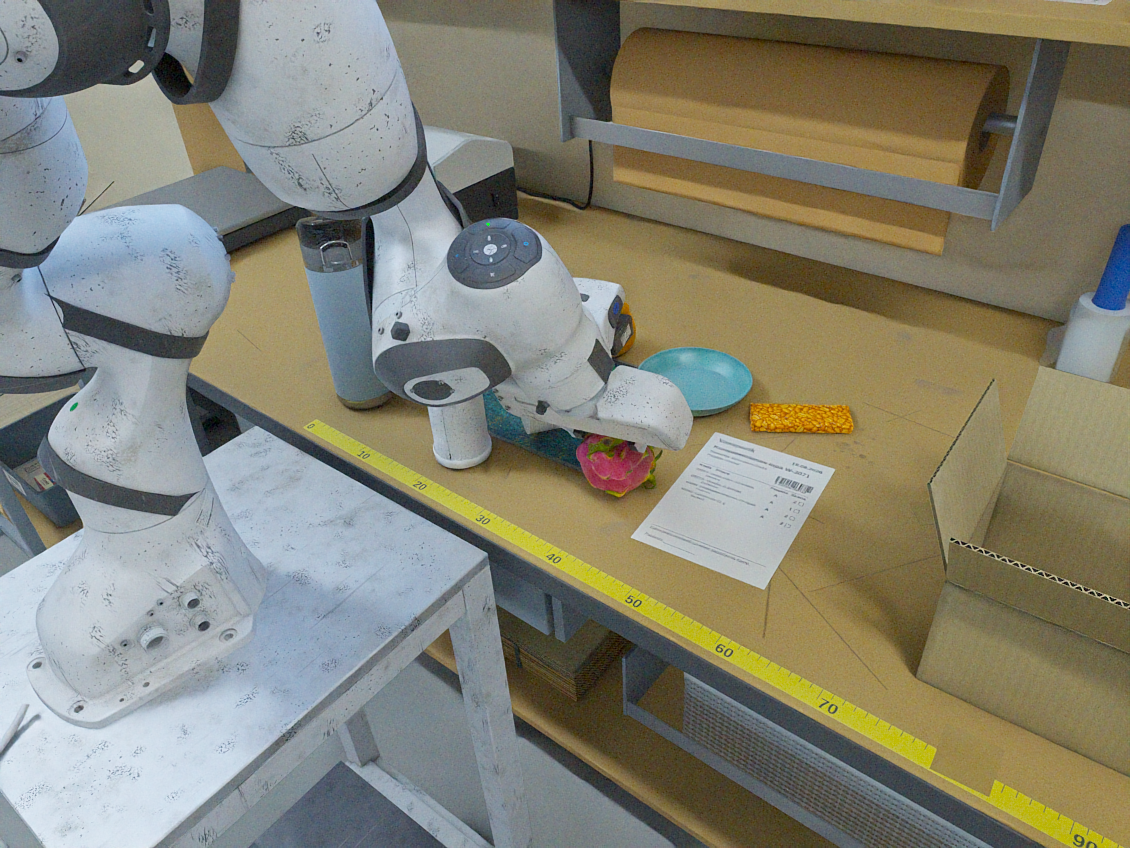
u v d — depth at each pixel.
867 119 1.000
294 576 0.853
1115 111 1.026
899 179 0.982
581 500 0.936
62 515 2.007
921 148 0.975
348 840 1.231
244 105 0.440
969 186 1.012
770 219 1.407
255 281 1.436
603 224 1.549
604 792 1.610
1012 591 0.598
